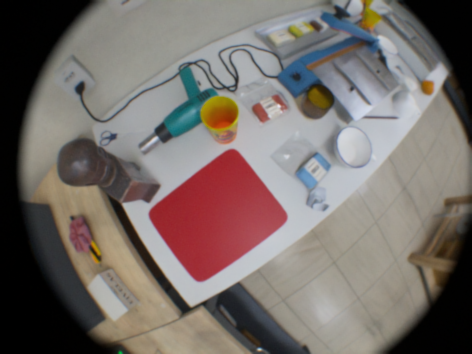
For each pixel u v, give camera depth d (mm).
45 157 453
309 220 506
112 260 447
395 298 1200
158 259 482
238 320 1022
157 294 435
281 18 635
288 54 571
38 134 366
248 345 521
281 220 505
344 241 1309
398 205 1355
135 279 440
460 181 1400
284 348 975
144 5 328
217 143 539
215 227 500
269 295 1239
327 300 1226
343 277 1259
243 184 519
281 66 580
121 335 396
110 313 352
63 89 323
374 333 1135
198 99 485
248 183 520
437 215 1266
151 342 400
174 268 479
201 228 498
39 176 475
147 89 559
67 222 459
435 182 1393
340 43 545
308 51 603
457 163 1438
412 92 587
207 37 582
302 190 520
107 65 416
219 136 463
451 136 1497
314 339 1155
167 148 535
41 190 473
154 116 552
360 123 557
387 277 1245
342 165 533
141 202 508
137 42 425
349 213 1345
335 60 528
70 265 414
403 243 1296
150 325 413
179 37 511
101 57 377
